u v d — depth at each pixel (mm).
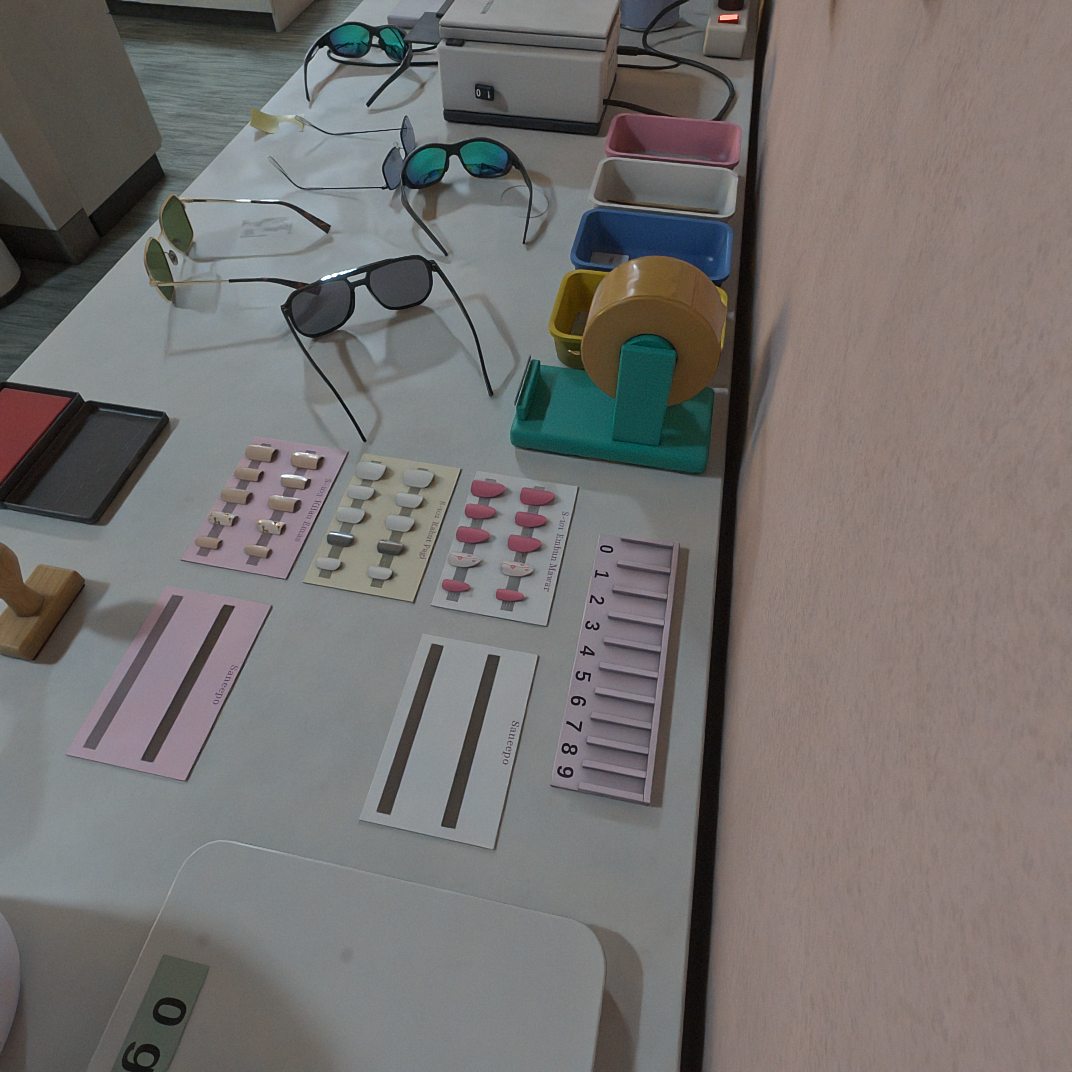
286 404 589
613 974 353
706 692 440
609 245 705
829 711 241
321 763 415
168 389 600
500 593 476
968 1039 131
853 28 395
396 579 487
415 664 450
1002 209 174
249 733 426
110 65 2011
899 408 222
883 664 201
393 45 967
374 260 707
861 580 231
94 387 602
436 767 412
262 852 370
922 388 206
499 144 767
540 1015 328
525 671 447
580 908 370
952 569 169
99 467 545
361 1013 329
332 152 833
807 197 453
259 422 577
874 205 291
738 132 773
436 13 823
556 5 829
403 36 947
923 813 163
